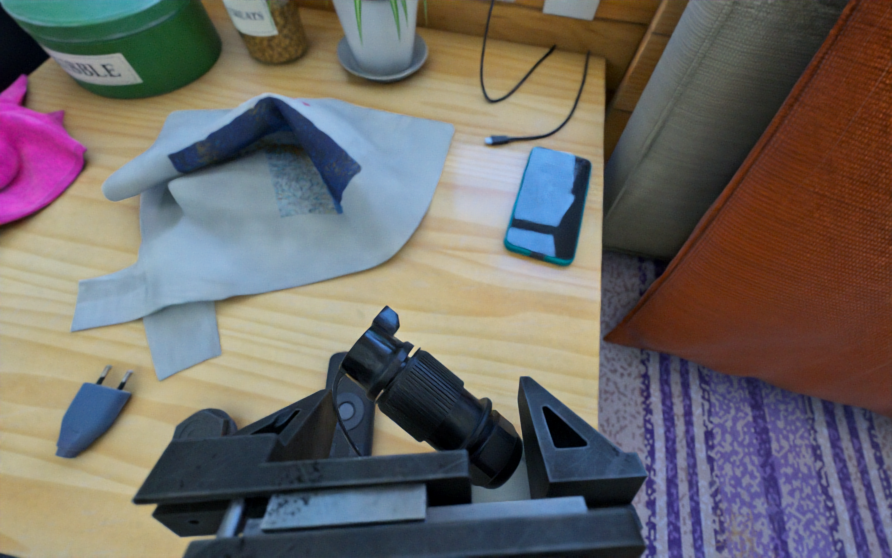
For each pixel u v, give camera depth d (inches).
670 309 15.09
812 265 11.41
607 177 17.99
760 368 15.30
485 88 18.31
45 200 14.02
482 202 15.08
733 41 11.34
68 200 14.24
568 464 4.45
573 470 4.39
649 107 14.50
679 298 14.62
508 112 17.59
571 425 4.92
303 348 12.04
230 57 18.53
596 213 15.08
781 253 11.68
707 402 17.28
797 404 17.37
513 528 3.04
